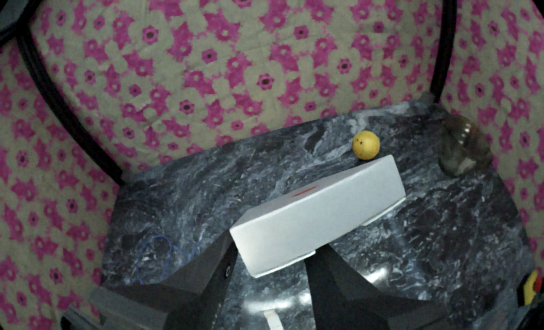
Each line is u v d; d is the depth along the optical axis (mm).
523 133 163
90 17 201
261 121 550
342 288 59
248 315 286
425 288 232
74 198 362
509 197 235
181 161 585
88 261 343
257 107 512
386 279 272
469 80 331
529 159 150
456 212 295
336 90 502
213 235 405
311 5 317
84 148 426
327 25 357
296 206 60
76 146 399
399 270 274
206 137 558
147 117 460
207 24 322
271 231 58
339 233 59
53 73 242
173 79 401
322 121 563
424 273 251
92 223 412
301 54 412
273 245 58
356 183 62
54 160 302
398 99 546
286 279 319
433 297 214
